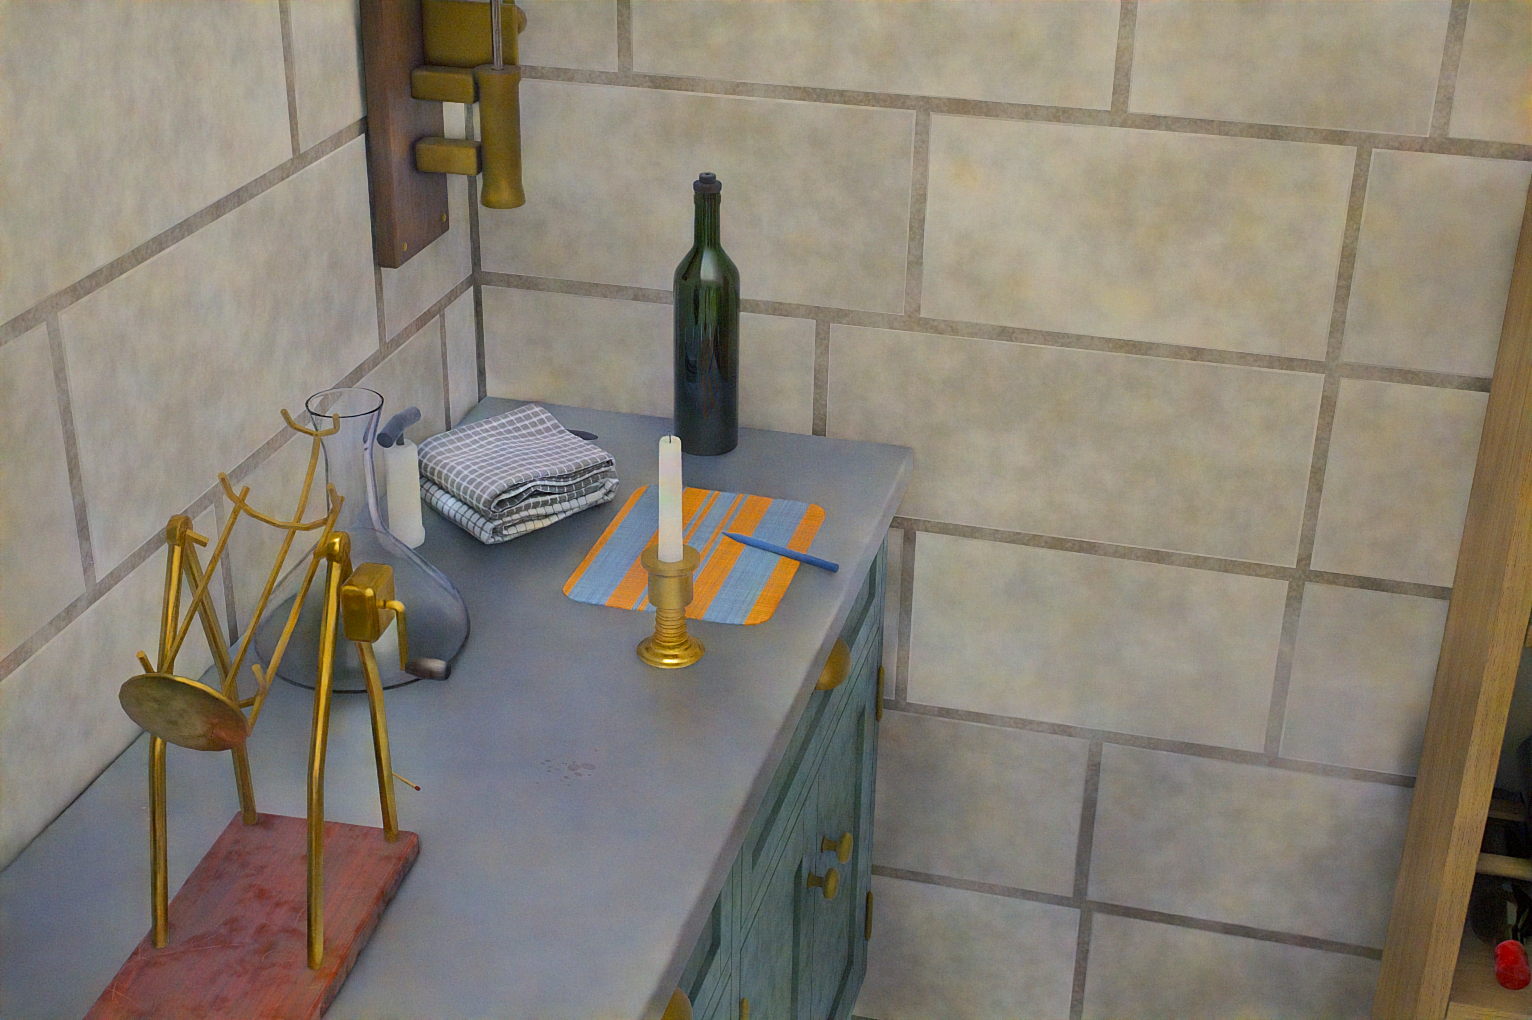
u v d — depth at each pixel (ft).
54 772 5.254
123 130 5.191
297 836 5.017
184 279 5.583
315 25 6.154
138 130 5.260
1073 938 8.292
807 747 6.564
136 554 5.524
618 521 6.816
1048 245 7.066
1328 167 6.705
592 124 7.308
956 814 8.180
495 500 6.567
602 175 7.383
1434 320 6.832
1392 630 7.353
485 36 6.612
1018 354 7.268
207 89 5.577
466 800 5.301
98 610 5.364
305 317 6.339
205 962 4.566
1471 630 6.508
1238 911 8.034
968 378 7.357
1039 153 6.934
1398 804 7.648
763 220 7.298
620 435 7.496
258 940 4.642
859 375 7.463
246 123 5.815
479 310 7.755
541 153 7.408
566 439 6.962
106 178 5.141
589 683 5.858
